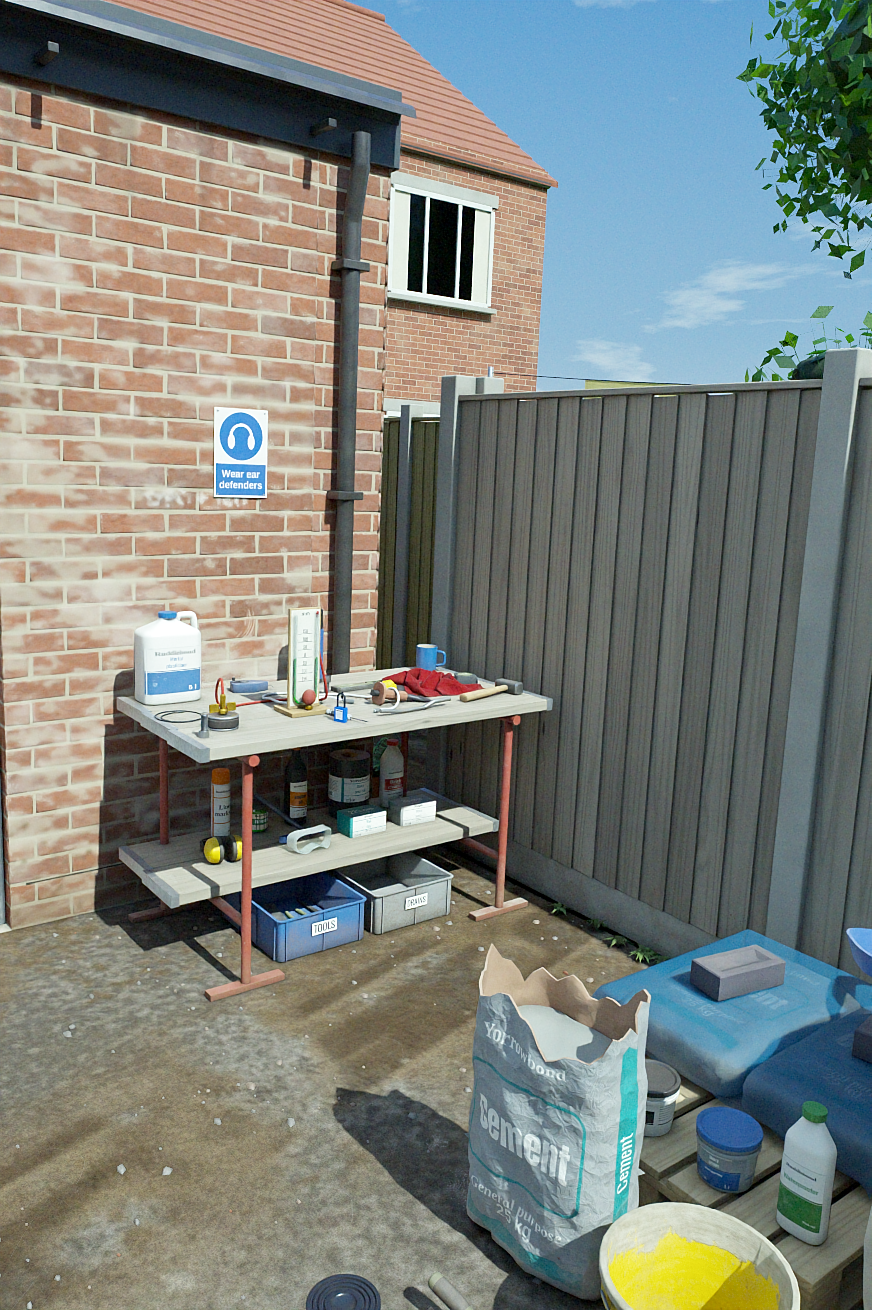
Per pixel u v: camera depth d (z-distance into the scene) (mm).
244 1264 1996
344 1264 2007
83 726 3366
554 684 3647
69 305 3125
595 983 3146
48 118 3005
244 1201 2165
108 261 3175
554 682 3647
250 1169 2263
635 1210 1803
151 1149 2314
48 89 2994
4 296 3014
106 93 3065
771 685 2935
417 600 6133
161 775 3401
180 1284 1942
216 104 3269
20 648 3206
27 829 3309
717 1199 2025
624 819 3432
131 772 3496
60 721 3321
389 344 12421
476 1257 2038
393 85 13594
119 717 3437
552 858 3731
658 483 3207
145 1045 2718
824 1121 1888
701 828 3177
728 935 3122
